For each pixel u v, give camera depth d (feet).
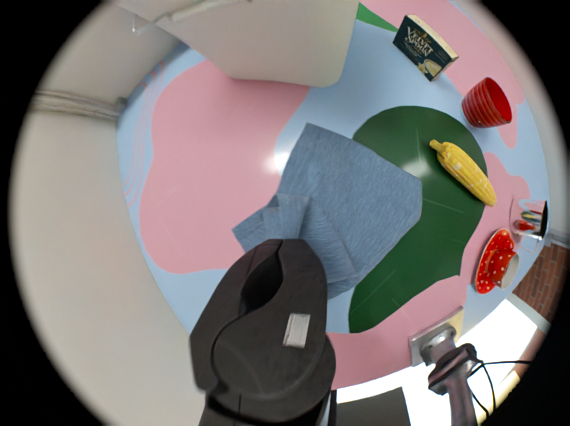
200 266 1.066
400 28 0.473
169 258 1.123
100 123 0.902
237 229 0.959
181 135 0.973
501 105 0.332
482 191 0.567
